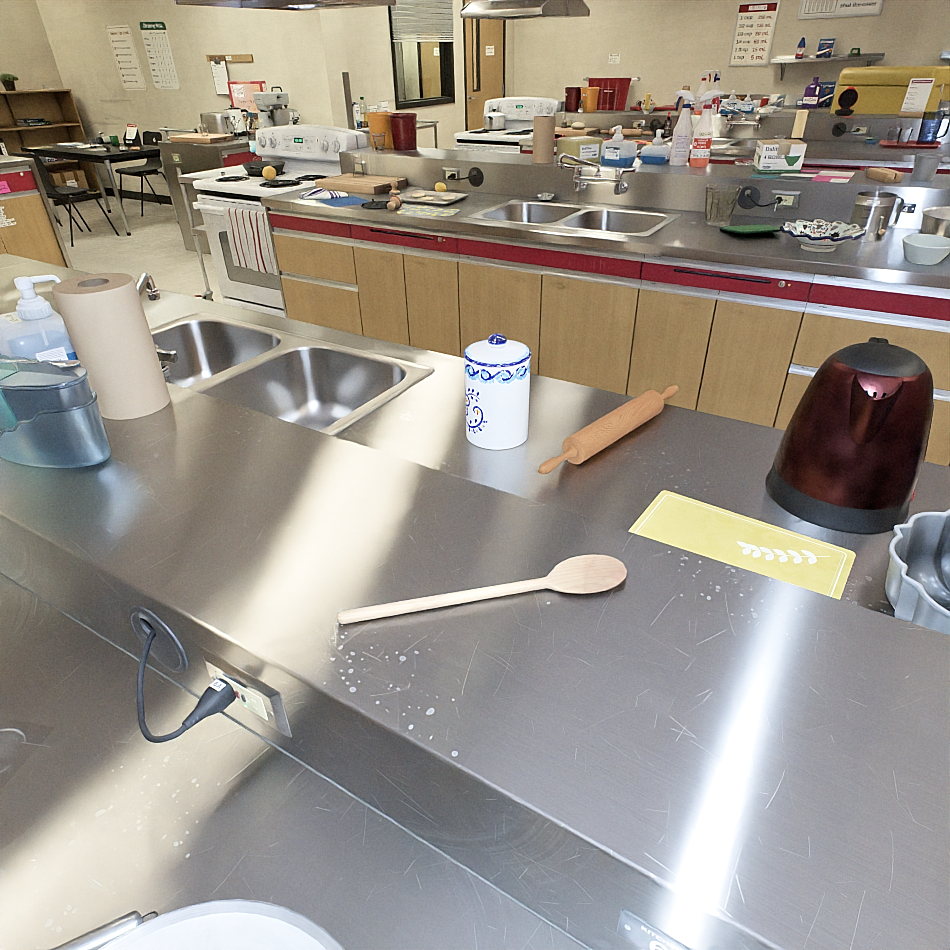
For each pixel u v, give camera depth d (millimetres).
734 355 2531
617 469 1153
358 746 595
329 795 656
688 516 1025
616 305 2686
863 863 454
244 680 651
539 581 678
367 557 736
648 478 1127
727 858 458
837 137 4832
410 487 853
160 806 651
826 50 7212
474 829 551
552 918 552
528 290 2866
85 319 940
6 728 731
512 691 578
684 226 2700
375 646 625
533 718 554
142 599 706
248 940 480
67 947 530
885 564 931
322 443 954
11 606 893
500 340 1148
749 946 424
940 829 473
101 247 6355
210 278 5426
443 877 589
